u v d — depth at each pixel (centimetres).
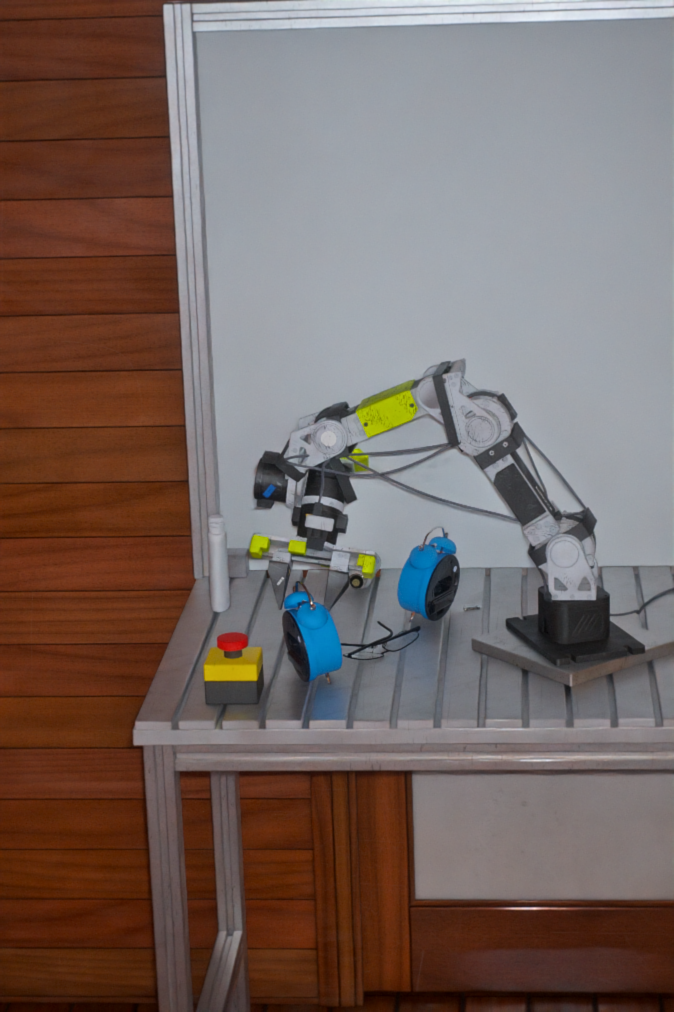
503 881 382.6
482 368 342.5
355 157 335.3
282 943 384.7
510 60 329.9
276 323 343.0
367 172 335.8
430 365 343.0
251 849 380.5
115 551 368.0
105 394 361.0
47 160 351.6
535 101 331.2
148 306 356.7
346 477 309.7
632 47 328.1
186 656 317.5
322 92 333.1
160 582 368.9
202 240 336.4
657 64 328.5
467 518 349.0
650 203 334.0
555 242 336.5
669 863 379.4
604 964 384.2
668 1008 381.7
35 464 365.0
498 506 348.1
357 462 306.9
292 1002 387.5
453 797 379.1
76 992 390.1
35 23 346.1
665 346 339.5
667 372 340.6
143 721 294.8
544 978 385.7
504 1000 386.3
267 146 335.9
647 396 341.8
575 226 335.7
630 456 344.5
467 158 334.2
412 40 330.2
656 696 300.1
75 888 384.8
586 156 332.8
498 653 311.4
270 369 344.9
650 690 298.9
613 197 334.1
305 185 337.0
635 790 376.4
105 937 386.9
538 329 340.3
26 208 353.9
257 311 342.7
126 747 377.4
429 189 335.8
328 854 378.5
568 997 386.5
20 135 350.9
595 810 377.9
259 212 338.6
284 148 335.8
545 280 338.2
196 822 379.9
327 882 379.9
